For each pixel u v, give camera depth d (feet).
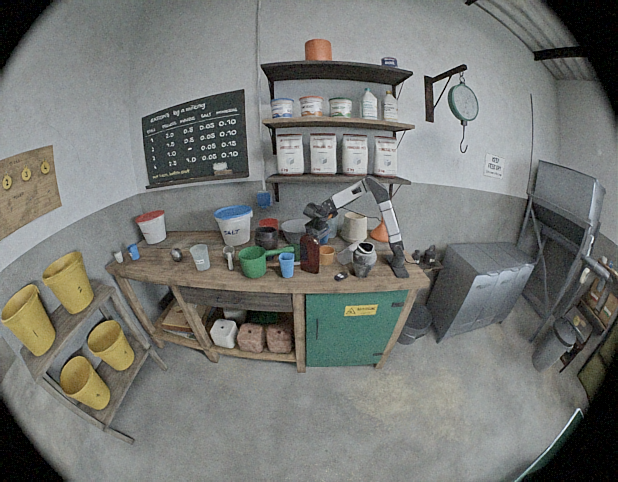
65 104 1.429
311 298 2.799
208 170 3.975
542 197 2.814
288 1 2.293
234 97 3.310
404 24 2.308
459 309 3.437
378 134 3.532
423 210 4.119
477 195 3.804
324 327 3.063
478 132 3.146
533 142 2.772
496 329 3.744
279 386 3.549
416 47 2.547
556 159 2.650
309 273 2.920
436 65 2.657
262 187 4.146
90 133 2.370
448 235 4.329
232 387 3.447
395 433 2.243
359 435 2.374
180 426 2.320
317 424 2.702
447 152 3.495
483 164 3.452
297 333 3.220
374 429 2.435
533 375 1.737
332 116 3.030
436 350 3.861
